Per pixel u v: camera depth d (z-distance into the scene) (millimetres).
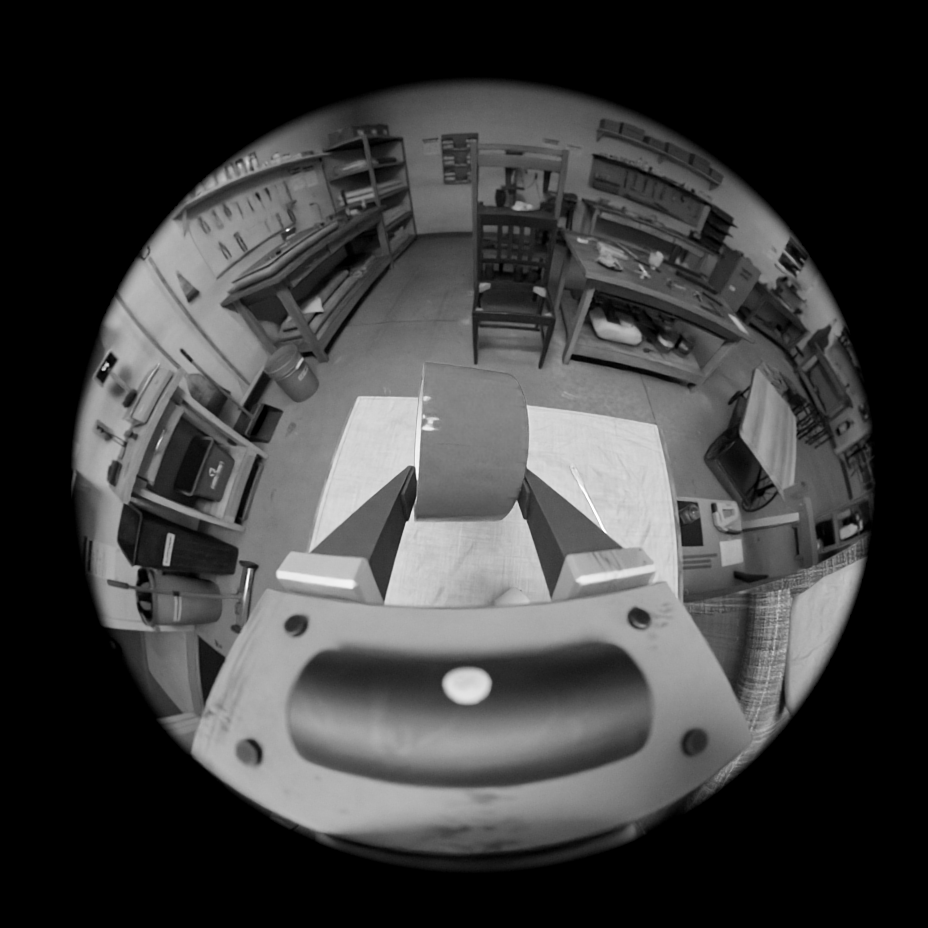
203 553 883
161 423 599
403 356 1735
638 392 1585
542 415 474
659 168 1061
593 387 1593
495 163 723
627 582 64
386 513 98
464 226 2727
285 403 1618
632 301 1127
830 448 1422
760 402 1029
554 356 1710
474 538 388
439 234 2869
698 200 1208
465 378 122
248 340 1388
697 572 700
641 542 374
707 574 691
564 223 2455
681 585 340
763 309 2176
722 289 2135
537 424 466
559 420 469
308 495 1326
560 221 2439
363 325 1940
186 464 958
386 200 2246
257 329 1350
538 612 53
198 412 839
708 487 1289
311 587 61
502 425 117
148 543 518
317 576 61
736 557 700
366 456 447
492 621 51
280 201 940
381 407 490
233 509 1140
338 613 50
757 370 1174
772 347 2250
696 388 1543
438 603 350
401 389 1604
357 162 1140
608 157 1166
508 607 55
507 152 1346
